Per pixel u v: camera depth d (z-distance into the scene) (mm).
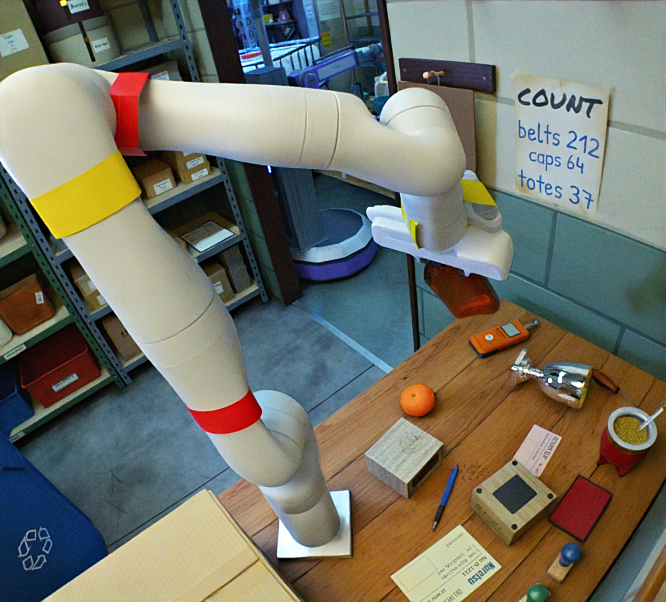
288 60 3504
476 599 592
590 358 920
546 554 622
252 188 2190
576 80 730
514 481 677
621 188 773
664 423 749
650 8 563
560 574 575
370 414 920
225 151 354
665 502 506
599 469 715
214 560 497
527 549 637
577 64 710
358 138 353
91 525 1591
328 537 689
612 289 904
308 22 4784
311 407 2047
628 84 655
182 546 516
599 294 940
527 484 668
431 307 1520
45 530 1218
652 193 722
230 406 437
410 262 1462
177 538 526
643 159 705
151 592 468
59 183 282
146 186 2084
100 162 288
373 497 771
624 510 643
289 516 613
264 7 6166
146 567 495
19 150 261
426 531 701
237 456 486
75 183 285
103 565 500
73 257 2173
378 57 4269
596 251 894
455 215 488
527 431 816
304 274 2745
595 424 790
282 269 2530
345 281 2767
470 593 602
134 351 2332
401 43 1013
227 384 426
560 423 812
